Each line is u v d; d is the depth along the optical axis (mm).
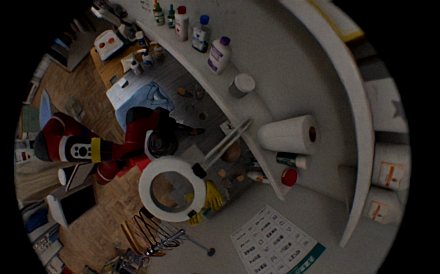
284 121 274
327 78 127
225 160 724
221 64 274
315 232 275
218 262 452
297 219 387
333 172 264
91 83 1003
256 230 498
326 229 245
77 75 813
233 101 363
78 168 293
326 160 276
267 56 217
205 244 626
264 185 756
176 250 713
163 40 255
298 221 375
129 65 566
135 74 566
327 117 195
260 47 206
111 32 348
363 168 55
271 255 332
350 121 132
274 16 93
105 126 1240
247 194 808
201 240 681
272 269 274
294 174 423
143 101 598
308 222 333
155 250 461
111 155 288
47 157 101
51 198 413
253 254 389
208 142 746
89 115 1119
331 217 260
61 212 483
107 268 1213
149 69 584
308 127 207
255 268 321
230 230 616
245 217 632
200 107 704
